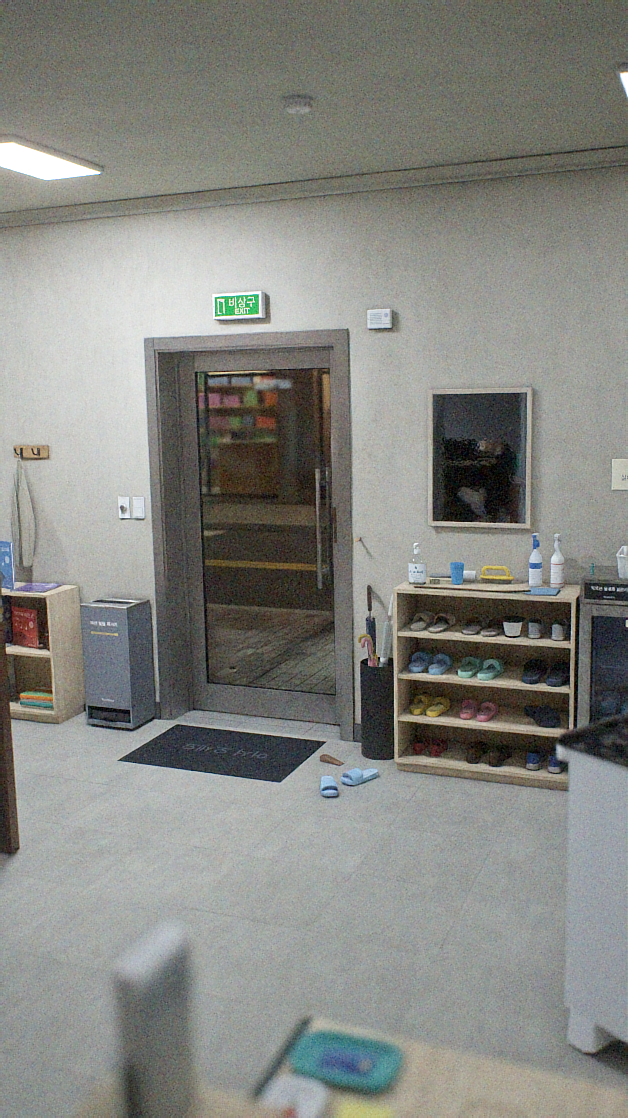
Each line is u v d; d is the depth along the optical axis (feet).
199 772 16.171
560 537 15.322
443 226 15.573
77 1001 10.074
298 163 14.971
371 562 16.858
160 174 15.514
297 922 11.499
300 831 13.902
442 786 15.388
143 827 14.137
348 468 16.716
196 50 10.016
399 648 15.824
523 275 15.236
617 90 11.648
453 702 16.559
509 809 14.490
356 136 13.477
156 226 17.405
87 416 18.512
